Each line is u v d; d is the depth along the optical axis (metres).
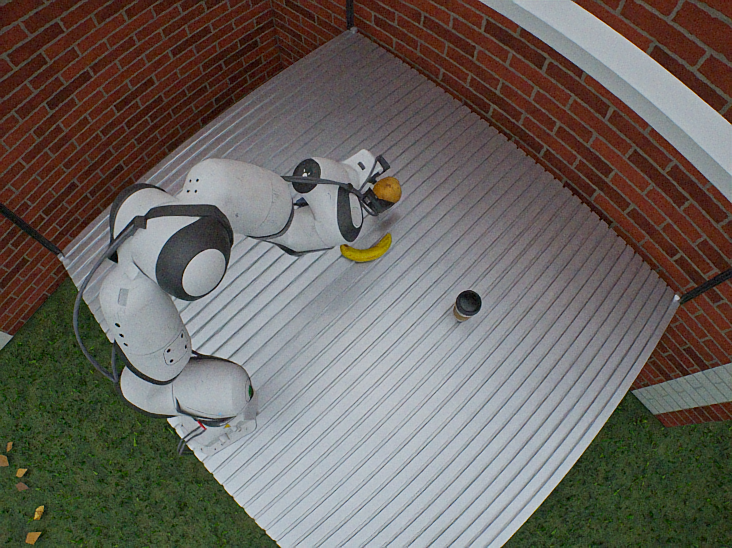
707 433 1.851
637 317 1.197
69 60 1.347
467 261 1.253
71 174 1.732
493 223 1.304
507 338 1.179
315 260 1.255
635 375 1.139
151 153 2.064
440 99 1.449
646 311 1.204
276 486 1.047
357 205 0.920
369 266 1.247
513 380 1.141
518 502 1.031
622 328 1.187
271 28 2.055
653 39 0.817
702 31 0.720
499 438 1.090
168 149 2.141
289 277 1.233
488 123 1.418
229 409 0.765
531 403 1.120
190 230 0.549
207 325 1.186
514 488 1.044
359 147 1.377
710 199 0.975
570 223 1.298
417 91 1.459
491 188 1.340
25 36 1.157
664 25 0.772
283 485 1.048
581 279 1.237
